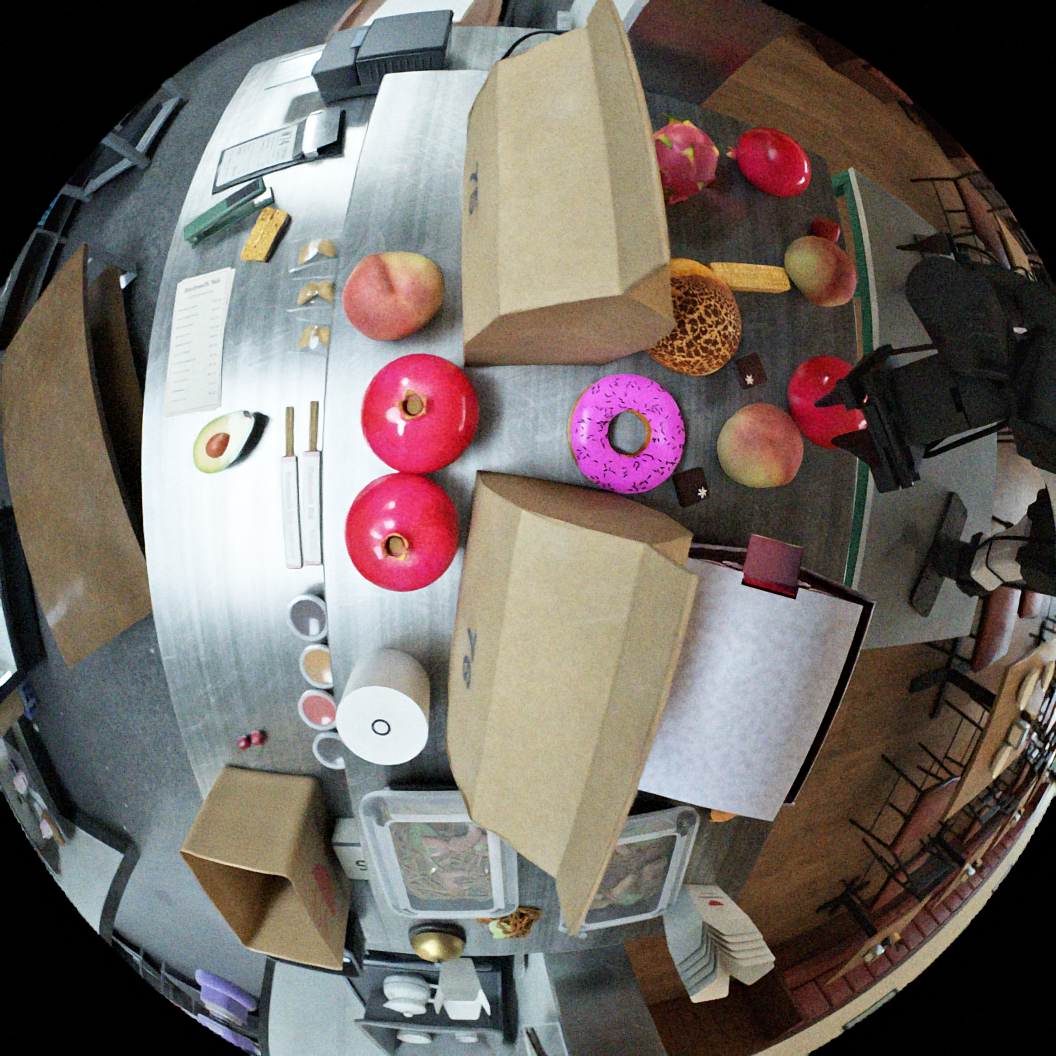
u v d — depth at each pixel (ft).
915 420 0.877
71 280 2.628
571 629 0.827
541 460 1.569
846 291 1.352
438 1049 3.102
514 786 0.922
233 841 1.775
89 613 3.346
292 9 2.718
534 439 1.554
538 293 0.760
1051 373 0.442
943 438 0.936
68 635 3.333
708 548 1.491
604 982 1.812
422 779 1.730
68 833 4.294
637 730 0.641
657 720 0.610
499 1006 3.225
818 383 1.395
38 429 2.897
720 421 1.615
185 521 2.107
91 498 3.176
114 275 3.489
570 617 0.829
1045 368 0.460
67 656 3.363
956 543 1.885
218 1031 3.471
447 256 1.409
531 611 0.883
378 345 1.440
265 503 2.154
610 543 0.776
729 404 1.608
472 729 1.026
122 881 4.373
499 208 0.782
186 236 1.680
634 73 0.440
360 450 1.494
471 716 1.034
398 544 1.274
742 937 1.566
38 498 3.032
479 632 1.028
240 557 2.181
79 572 3.263
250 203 1.807
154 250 3.969
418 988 2.816
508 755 0.931
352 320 1.252
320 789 2.407
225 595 2.203
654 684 0.619
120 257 3.492
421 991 2.799
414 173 1.329
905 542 2.008
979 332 0.554
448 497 1.393
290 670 2.314
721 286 1.328
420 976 3.018
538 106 0.673
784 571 1.147
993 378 0.598
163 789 5.271
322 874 2.100
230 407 2.044
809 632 1.130
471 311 1.012
